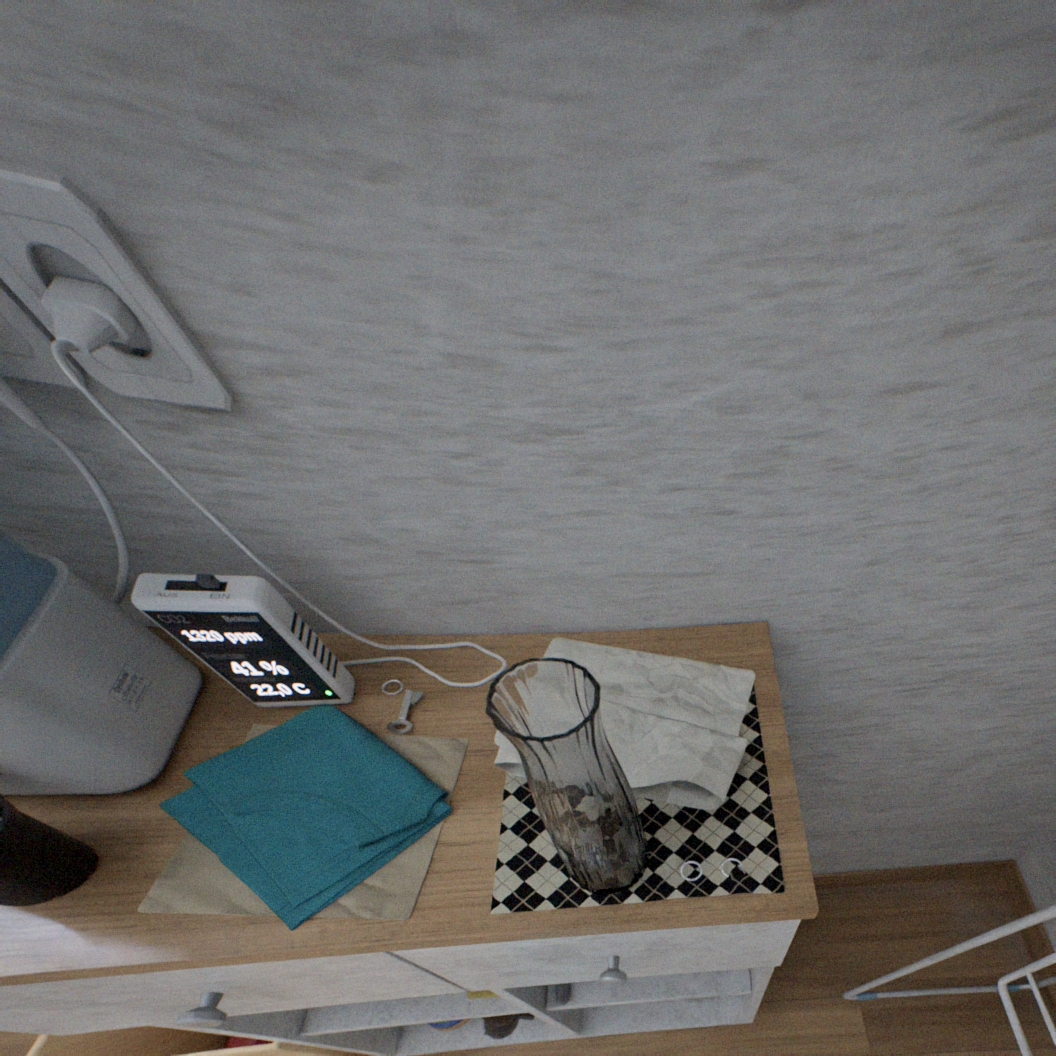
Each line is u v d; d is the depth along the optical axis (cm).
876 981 101.5
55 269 41.2
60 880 46.7
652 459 48.5
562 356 43.0
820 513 53.5
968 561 59.6
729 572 57.7
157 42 35.0
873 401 46.8
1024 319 44.3
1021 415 49.2
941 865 131.2
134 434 47.8
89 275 41.2
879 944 128.1
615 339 42.4
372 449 47.6
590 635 62.0
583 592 58.5
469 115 35.7
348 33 34.2
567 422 46.1
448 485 49.7
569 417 45.9
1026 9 35.3
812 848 118.1
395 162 36.9
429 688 58.3
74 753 47.4
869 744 85.8
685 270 40.1
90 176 38.3
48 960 45.1
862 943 128.2
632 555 55.4
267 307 41.6
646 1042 118.2
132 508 52.2
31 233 39.5
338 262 39.8
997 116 37.5
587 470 48.9
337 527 52.7
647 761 50.2
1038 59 36.4
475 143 36.3
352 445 47.4
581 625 62.1
